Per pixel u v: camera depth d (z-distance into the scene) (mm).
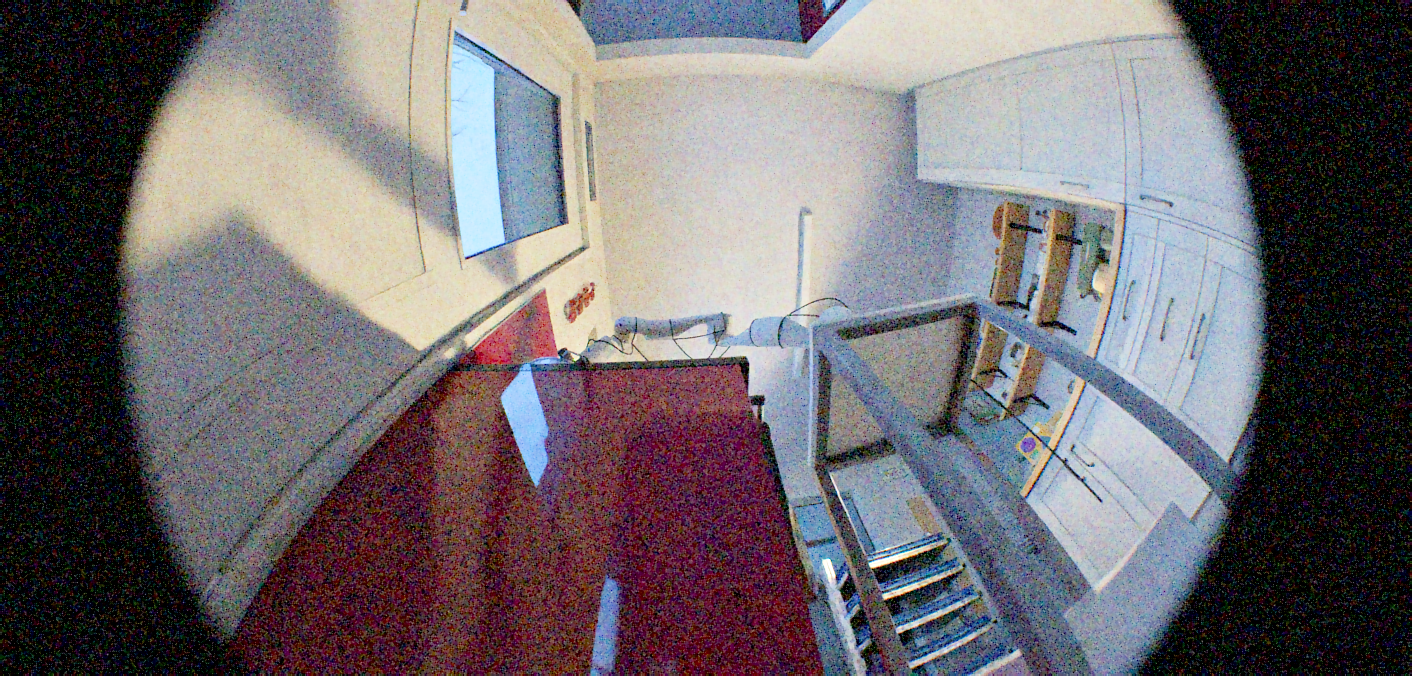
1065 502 691
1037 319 1209
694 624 201
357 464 321
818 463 598
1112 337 587
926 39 921
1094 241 778
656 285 2225
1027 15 450
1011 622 92
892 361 550
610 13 1584
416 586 191
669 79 1757
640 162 1943
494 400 511
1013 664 97
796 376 2449
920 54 1083
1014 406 1410
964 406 3123
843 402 577
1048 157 783
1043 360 1308
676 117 1848
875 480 2455
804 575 340
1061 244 1063
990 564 131
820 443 578
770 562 253
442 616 171
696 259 2170
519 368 615
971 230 1920
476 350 723
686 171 1972
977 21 638
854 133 1879
